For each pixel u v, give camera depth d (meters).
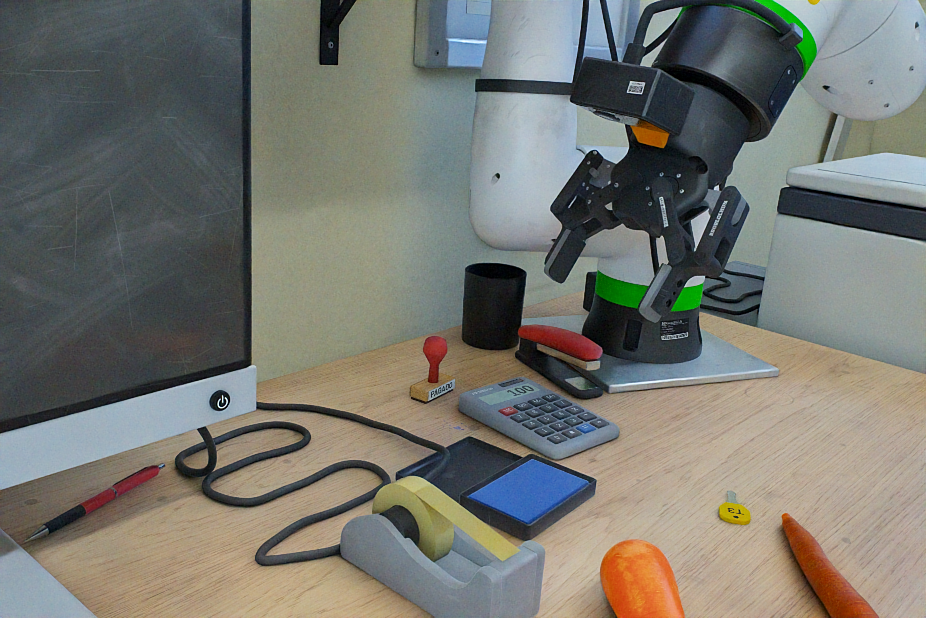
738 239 1.902
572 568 0.693
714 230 0.610
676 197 0.641
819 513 0.805
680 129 0.605
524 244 1.063
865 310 1.275
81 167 0.558
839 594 0.644
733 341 1.255
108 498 0.732
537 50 1.004
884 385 1.130
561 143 1.030
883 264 1.248
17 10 0.509
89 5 0.538
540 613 0.637
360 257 1.095
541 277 1.394
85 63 0.544
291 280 1.024
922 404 1.078
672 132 0.602
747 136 0.661
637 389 1.050
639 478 0.843
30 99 0.526
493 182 1.037
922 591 0.700
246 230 0.663
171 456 0.819
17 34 0.512
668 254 0.624
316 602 0.631
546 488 0.782
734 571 0.706
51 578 0.618
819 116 2.060
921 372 1.240
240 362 0.689
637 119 0.589
